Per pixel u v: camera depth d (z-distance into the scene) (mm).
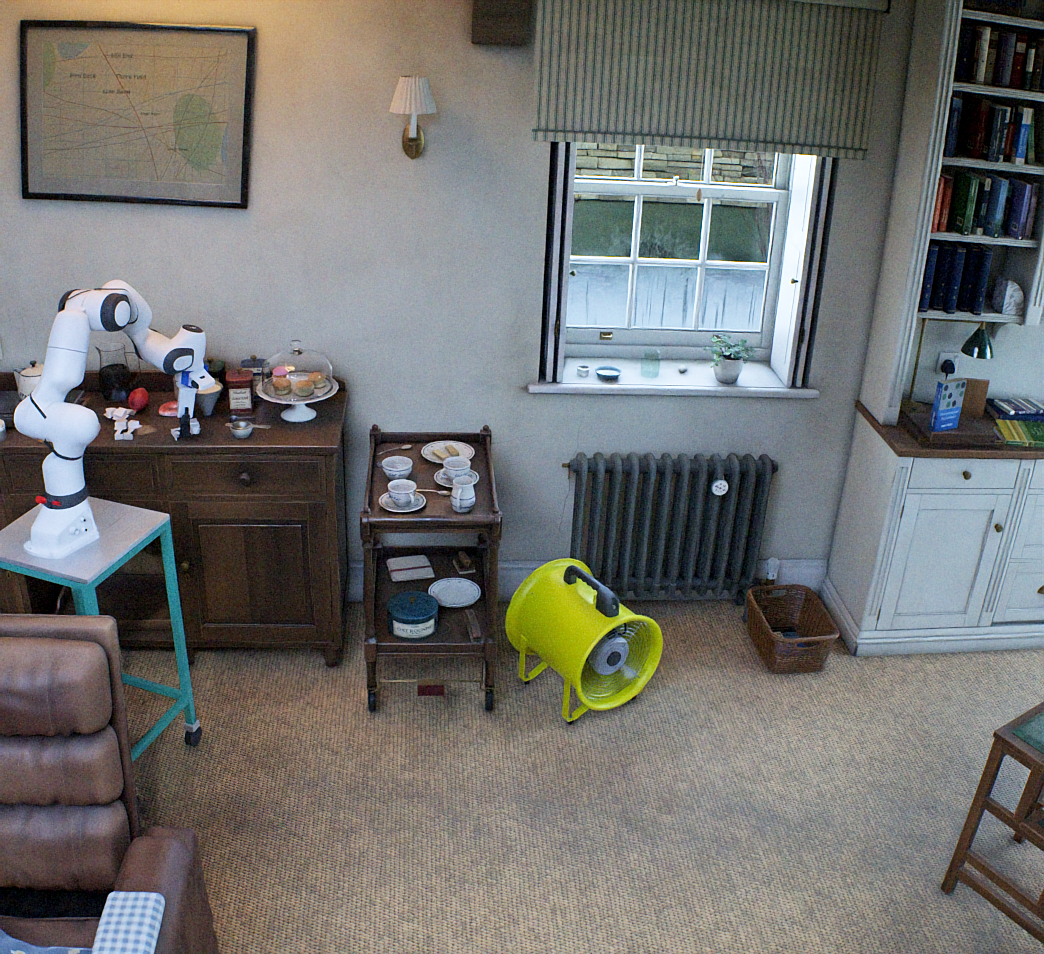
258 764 3395
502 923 2870
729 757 3526
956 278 3603
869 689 3875
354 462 4026
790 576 4372
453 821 3219
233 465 3465
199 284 3678
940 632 4053
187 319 3730
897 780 3430
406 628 3609
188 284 3674
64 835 2238
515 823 3223
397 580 3948
